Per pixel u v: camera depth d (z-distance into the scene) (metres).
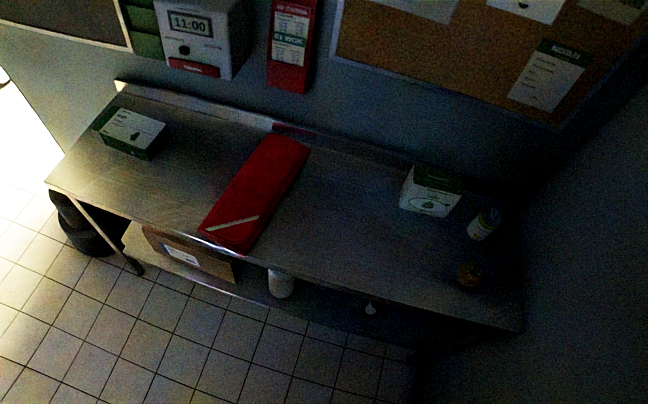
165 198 0.968
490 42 0.718
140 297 1.606
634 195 0.652
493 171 1.058
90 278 1.613
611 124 0.776
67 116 1.473
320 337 1.624
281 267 0.903
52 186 0.947
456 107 0.912
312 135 1.109
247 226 0.916
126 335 1.495
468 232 1.011
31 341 1.403
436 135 1.012
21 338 1.402
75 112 1.427
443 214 1.030
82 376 1.362
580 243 0.786
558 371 0.716
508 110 0.841
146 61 1.069
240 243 0.888
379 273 0.926
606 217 0.719
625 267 0.626
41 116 1.542
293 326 1.638
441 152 1.061
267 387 1.466
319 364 1.552
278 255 0.920
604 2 0.577
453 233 1.023
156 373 1.427
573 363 0.680
